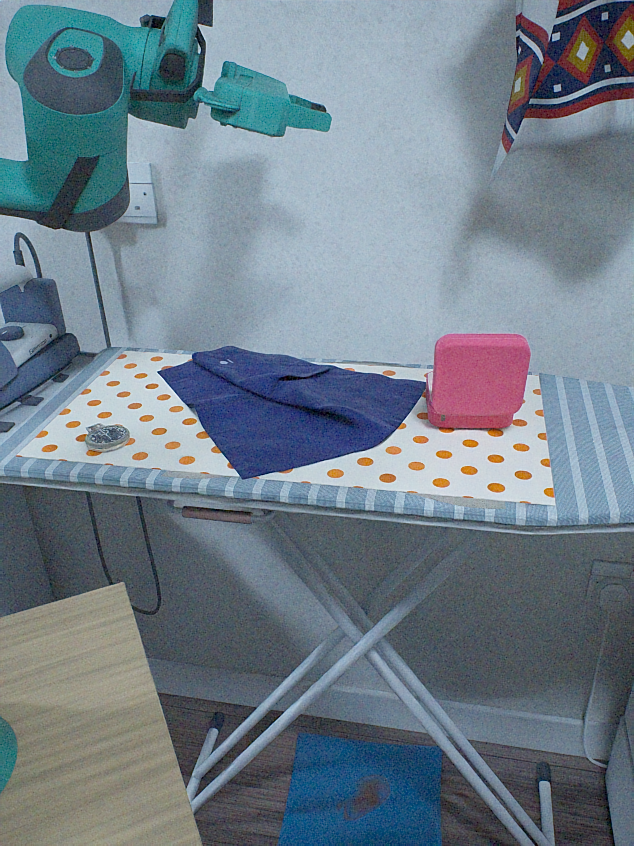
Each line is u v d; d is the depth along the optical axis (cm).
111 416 91.0
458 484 76.0
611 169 92.0
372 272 105.0
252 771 144.1
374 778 138.7
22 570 139.7
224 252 107.9
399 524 126.6
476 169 95.2
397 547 129.2
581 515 71.4
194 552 139.7
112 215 76.0
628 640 129.3
